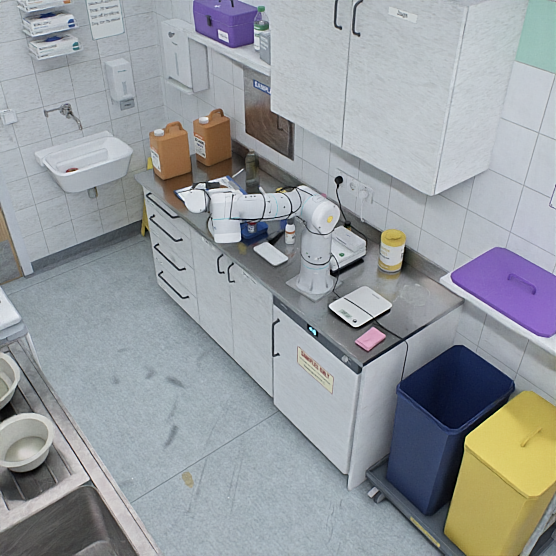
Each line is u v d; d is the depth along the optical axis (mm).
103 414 3302
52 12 3446
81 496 1977
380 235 2913
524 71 2035
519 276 2171
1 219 3897
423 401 2708
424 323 2531
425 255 2749
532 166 2149
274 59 2532
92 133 3977
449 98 1928
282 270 2801
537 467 2154
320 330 2514
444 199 2530
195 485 2973
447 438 2322
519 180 2213
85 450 2057
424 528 2623
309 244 2527
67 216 4166
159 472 3028
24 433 2076
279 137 3233
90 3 3562
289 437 3188
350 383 2544
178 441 3169
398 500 2717
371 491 2839
